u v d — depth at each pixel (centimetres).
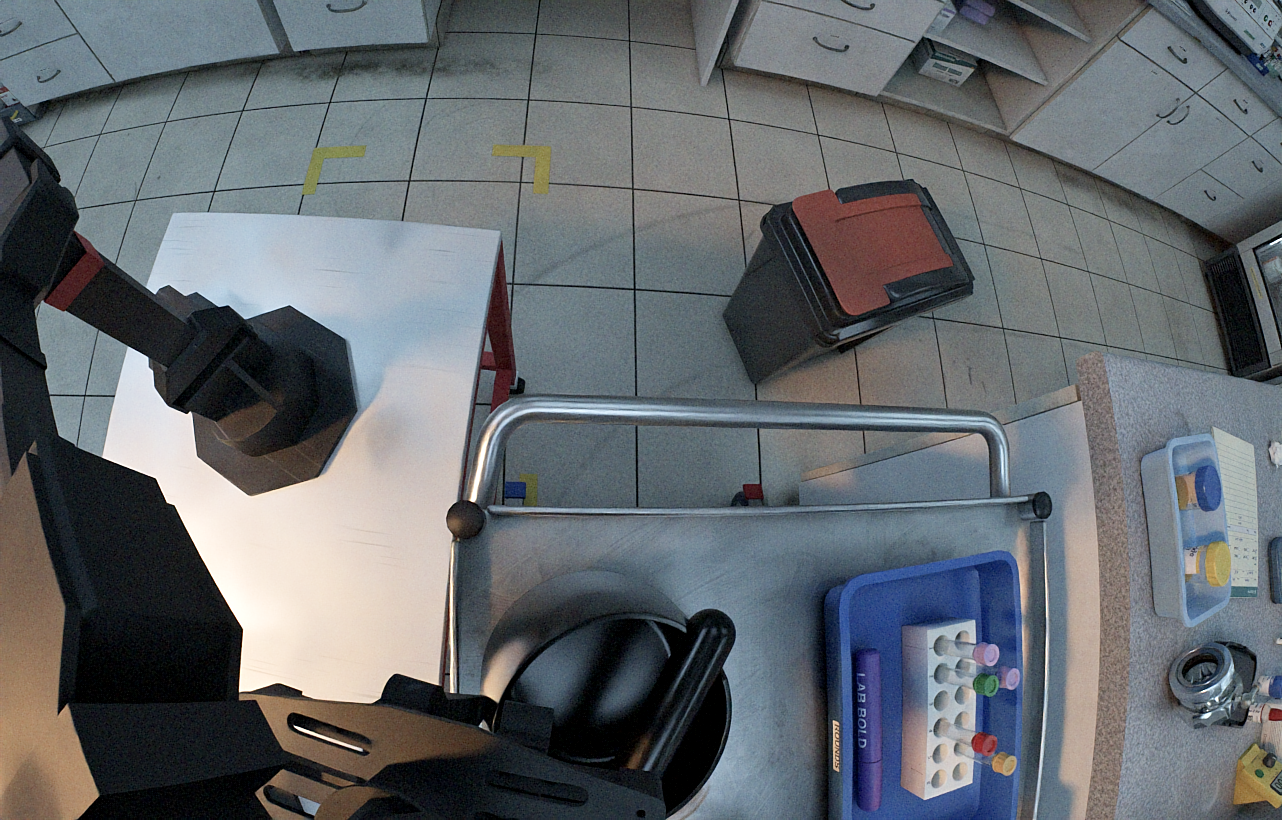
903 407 45.2
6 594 5.9
